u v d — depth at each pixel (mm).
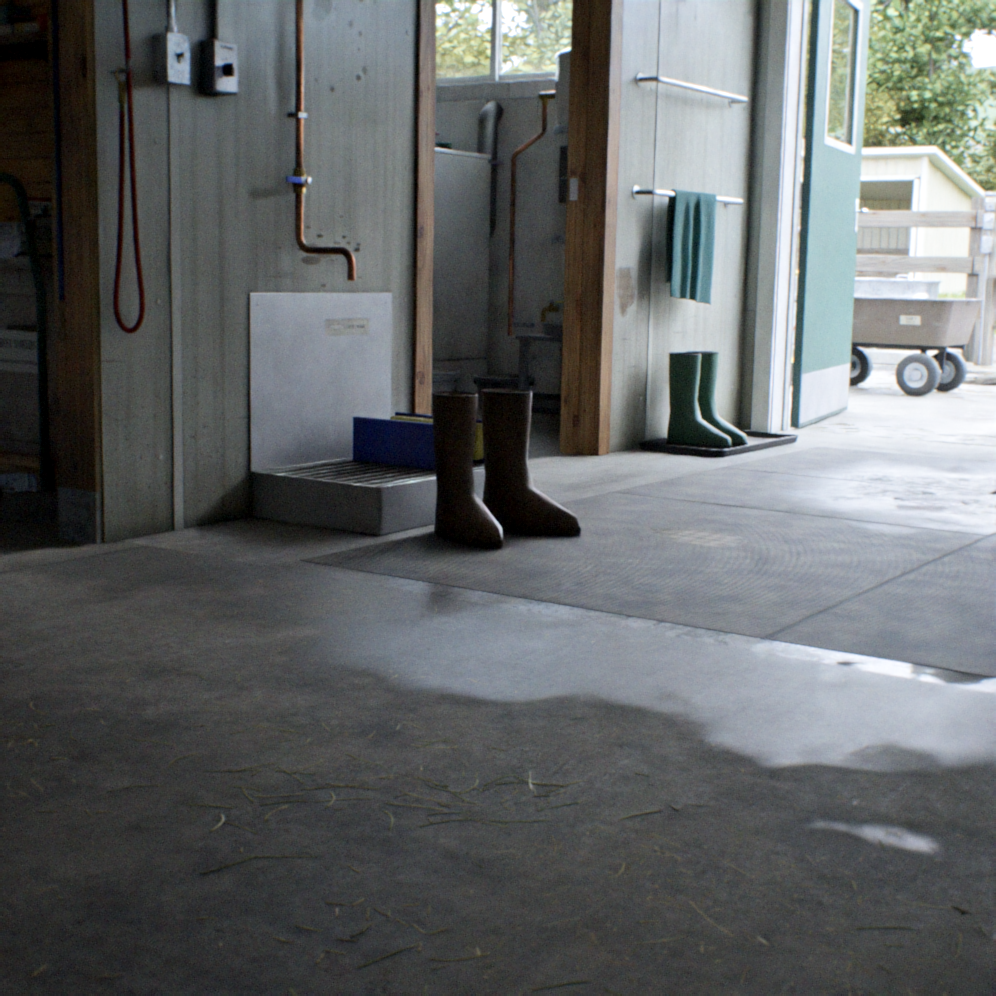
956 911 1677
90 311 3649
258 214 4077
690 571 3537
